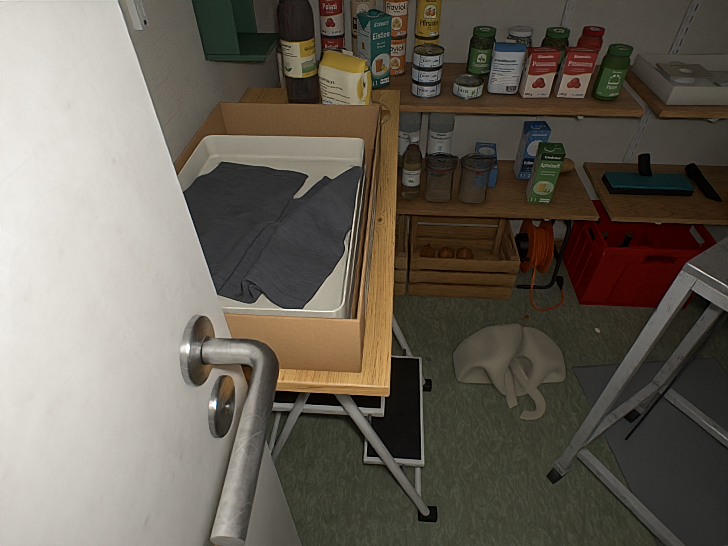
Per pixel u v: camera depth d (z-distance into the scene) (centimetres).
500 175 165.3
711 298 72.1
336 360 52.9
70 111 19.6
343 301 50.0
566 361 158.8
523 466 132.3
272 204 69.1
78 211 20.3
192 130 88.1
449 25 144.0
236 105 88.7
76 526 20.5
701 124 160.2
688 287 74.5
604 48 145.6
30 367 17.6
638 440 137.7
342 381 53.5
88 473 21.3
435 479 129.8
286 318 48.3
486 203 152.6
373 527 120.8
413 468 132.1
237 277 58.1
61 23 19.0
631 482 128.7
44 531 18.5
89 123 20.9
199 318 32.7
